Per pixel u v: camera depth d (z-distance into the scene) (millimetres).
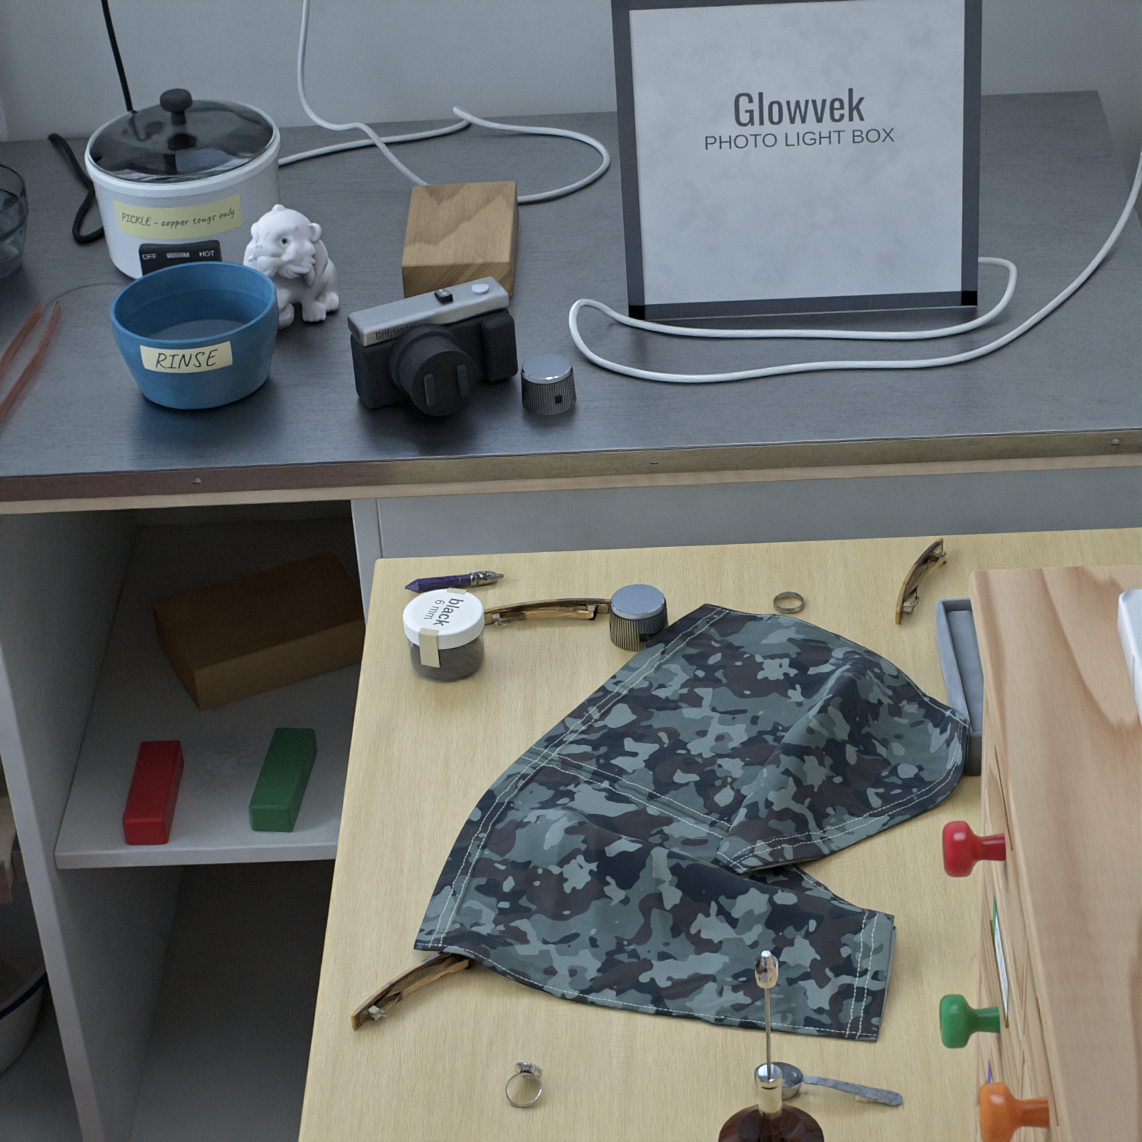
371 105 2374
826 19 1926
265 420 1970
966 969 1532
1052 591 1147
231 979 2571
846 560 1861
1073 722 1076
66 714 2241
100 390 2017
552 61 2351
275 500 1940
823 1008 1510
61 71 2359
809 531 1985
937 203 2000
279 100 2372
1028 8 2320
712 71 1948
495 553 1998
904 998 1516
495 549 1996
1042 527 1981
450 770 1701
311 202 2243
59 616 2230
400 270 2140
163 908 2598
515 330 2055
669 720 1725
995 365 1977
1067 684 1096
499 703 1753
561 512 1978
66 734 2238
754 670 1760
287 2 2324
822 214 2006
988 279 2079
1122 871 1004
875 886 1592
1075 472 1956
